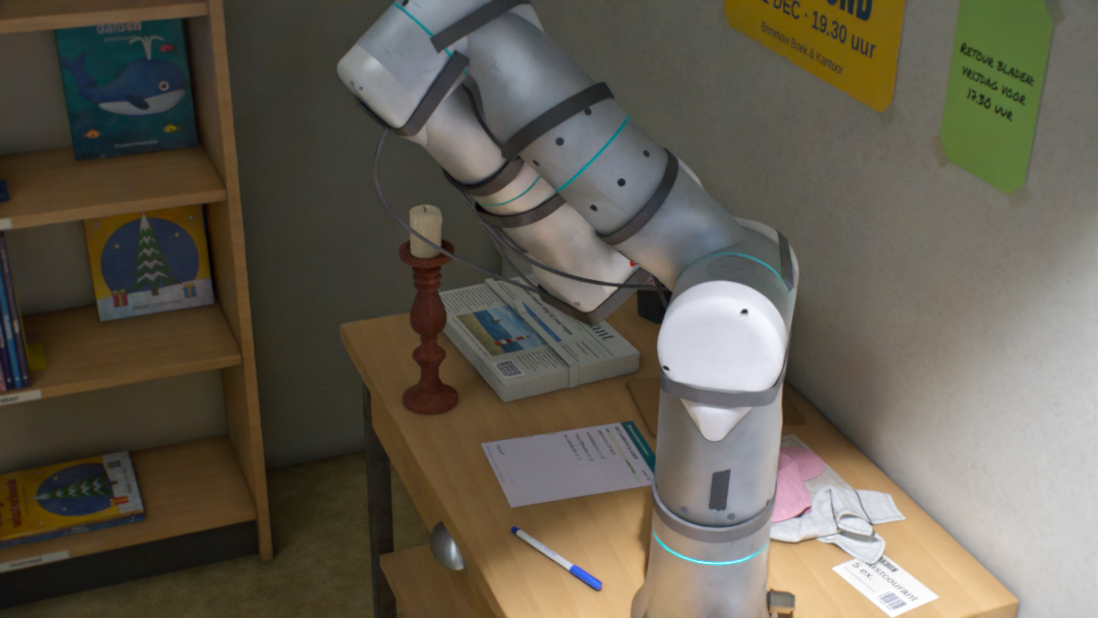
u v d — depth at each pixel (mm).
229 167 2486
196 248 2802
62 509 2772
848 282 1848
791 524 1718
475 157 1480
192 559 2845
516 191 1526
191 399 3003
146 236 2763
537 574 1638
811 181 1892
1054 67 1428
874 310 1802
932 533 1720
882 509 1757
